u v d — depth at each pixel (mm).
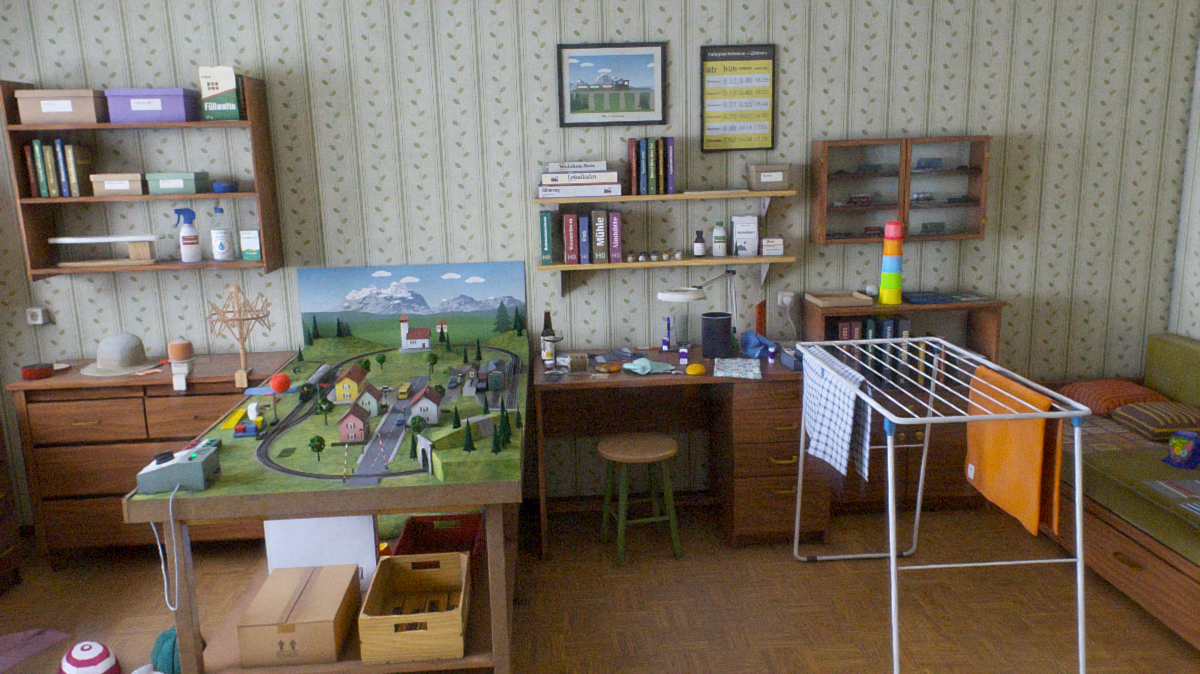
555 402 4175
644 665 2994
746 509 3777
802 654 3034
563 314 4147
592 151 4010
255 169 3709
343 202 3990
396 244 4039
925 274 4211
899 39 3995
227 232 3845
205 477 2409
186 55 3834
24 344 4030
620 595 3464
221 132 3903
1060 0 4004
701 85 3966
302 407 3160
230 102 3709
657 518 3727
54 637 3298
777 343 4193
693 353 4040
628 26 3915
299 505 2379
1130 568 3215
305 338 4093
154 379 3644
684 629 3209
